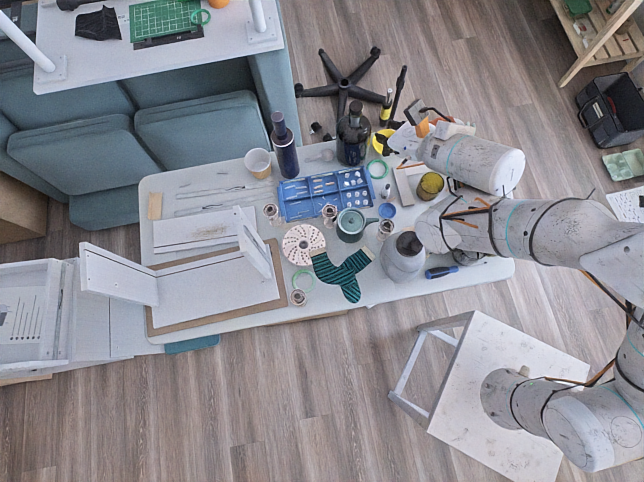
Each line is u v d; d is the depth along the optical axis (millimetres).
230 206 1270
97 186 1856
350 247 1203
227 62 1534
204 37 1315
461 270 1161
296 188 1266
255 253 942
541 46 2275
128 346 1640
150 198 1281
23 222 1941
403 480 1637
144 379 1826
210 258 1195
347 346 1818
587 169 2021
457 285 1148
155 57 1301
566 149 2063
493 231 633
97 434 1763
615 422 620
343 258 1194
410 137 896
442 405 1022
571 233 512
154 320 1146
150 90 1584
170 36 1322
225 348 1848
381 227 1159
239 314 1154
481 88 2211
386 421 1710
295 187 1273
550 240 540
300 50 2370
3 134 1590
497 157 707
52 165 1651
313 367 1798
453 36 2335
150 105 1653
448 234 728
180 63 1290
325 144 1321
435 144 816
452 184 1248
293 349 1828
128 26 1350
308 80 2298
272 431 1725
